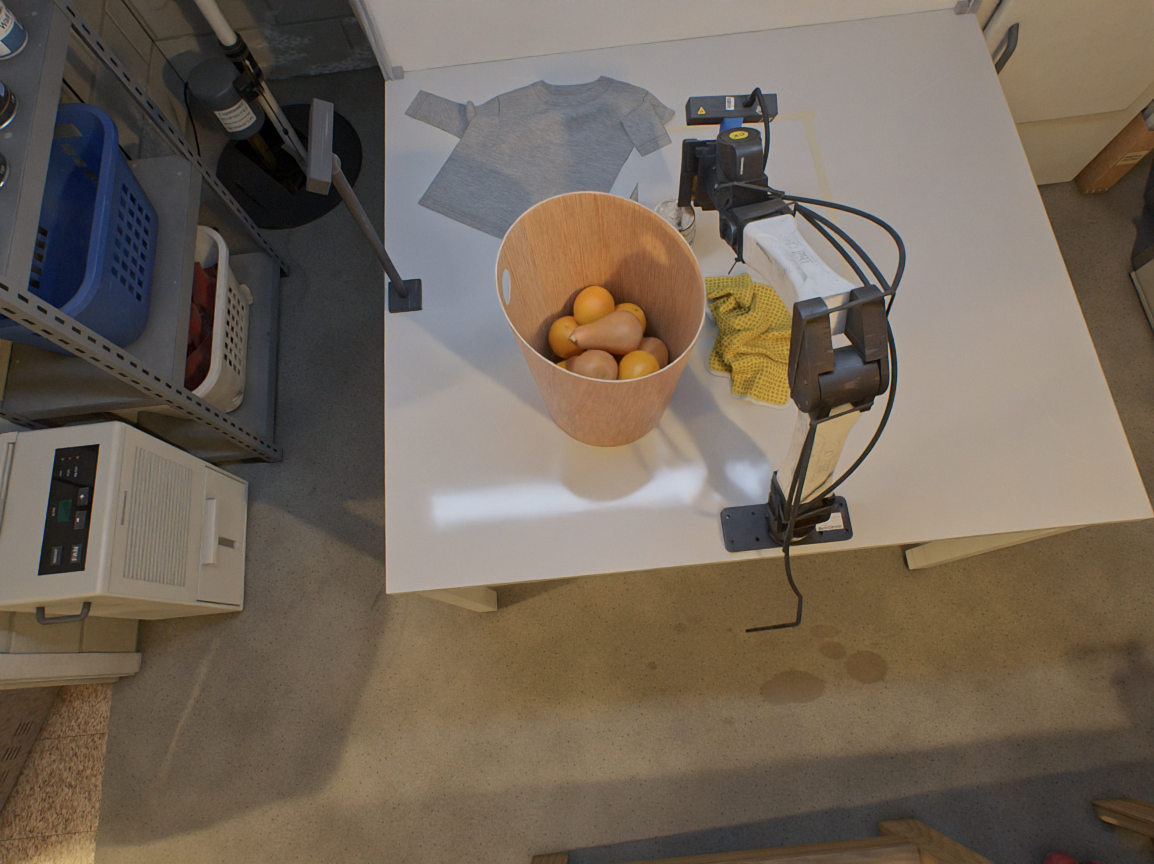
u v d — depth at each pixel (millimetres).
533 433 1131
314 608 1827
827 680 1705
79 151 1488
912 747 1649
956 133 1266
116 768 1729
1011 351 1130
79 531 1320
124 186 1578
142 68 2134
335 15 2187
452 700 1738
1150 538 1767
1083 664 1684
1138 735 1631
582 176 1276
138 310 1470
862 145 1268
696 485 1090
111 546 1328
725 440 1110
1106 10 1440
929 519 1054
